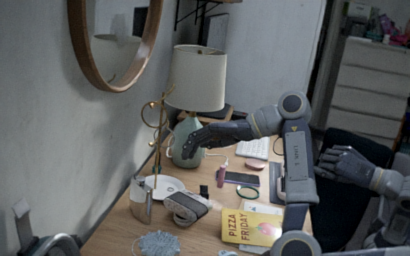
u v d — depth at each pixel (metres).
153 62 1.155
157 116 1.333
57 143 0.652
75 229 0.793
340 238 1.384
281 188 1.092
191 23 1.608
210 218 0.957
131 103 1.021
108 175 0.944
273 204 1.064
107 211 0.983
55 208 0.685
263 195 1.106
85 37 0.619
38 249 0.555
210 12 1.753
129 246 0.810
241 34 1.764
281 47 1.751
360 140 1.495
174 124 1.661
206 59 1.036
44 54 0.557
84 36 0.617
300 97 0.732
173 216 0.943
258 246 0.865
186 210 0.870
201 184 1.120
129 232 0.856
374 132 3.342
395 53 3.087
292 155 0.706
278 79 1.807
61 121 0.652
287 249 0.629
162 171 1.165
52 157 0.642
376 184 0.835
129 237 0.839
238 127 0.767
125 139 1.027
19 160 0.542
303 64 1.760
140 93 1.085
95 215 0.900
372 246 1.020
